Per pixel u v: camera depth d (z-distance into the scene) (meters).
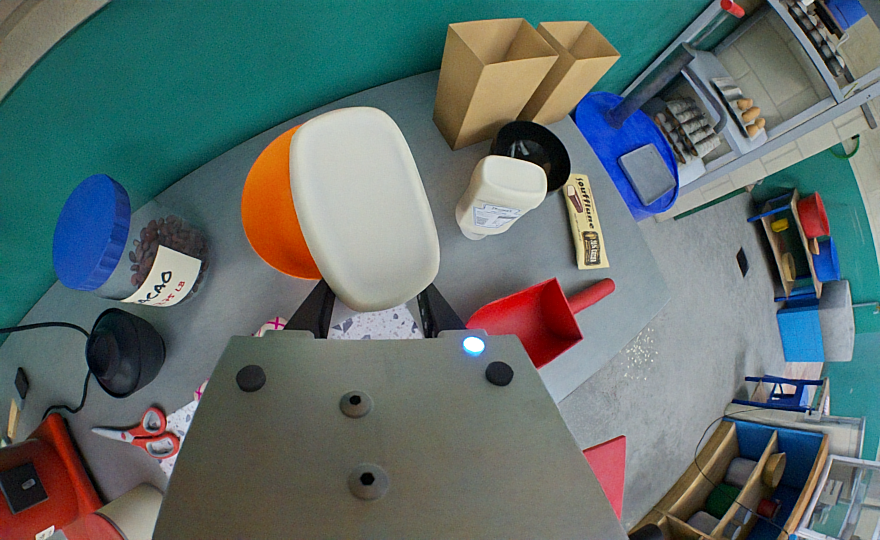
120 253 0.161
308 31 0.255
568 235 0.417
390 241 0.088
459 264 0.376
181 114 0.240
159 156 0.264
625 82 0.834
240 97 0.283
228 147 0.344
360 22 0.281
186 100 0.230
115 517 0.134
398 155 0.088
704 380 1.483
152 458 0.237
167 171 0.294
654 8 0.437
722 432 1.376
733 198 1.935
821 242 1.356
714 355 1.539
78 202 0.138
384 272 0.088
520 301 0.353
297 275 0.256
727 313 1.639
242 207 0.255
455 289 0.369
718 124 0.432
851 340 1.145
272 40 0.238
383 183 0.087
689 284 1.580
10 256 0.128
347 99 0.392
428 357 0.061
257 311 0.316
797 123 0.596
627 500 1.229
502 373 0.058
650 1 0.409
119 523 0.132
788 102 0.591
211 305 0.304
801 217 1.417
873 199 0.817
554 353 0.321
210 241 0.317
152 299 0.225
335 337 0.329
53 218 0.174
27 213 0.131
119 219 0.154
